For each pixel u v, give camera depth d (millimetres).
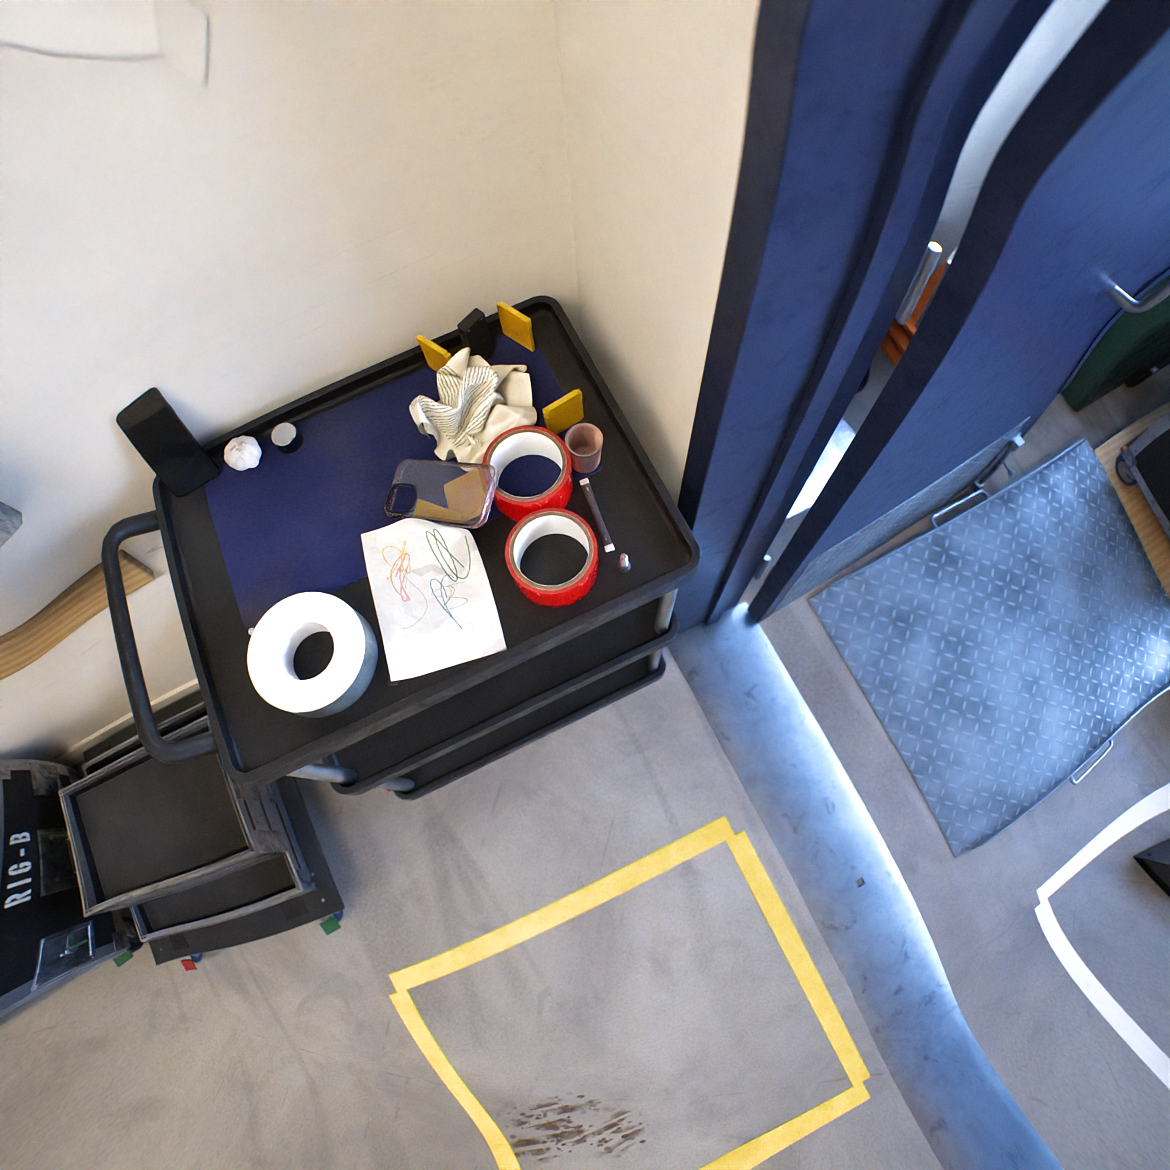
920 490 1387
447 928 1559
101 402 804
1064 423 1905
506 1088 1421
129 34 500
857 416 1931
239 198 669
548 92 739
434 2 551
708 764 1652
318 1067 1427
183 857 1319
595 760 1666
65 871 1336
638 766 1658
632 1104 1395
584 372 1003
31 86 513
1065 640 1625
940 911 1511
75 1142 1423
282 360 937
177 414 919
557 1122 1379
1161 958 1429
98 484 934
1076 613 1635
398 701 843
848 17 334
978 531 1736
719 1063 1426
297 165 675
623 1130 1365
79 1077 1452
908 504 1440
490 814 1637
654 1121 1372
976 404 1008
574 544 921
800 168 461
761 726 1669
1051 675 1611
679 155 586
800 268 577
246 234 726
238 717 866
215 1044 1444
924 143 445
